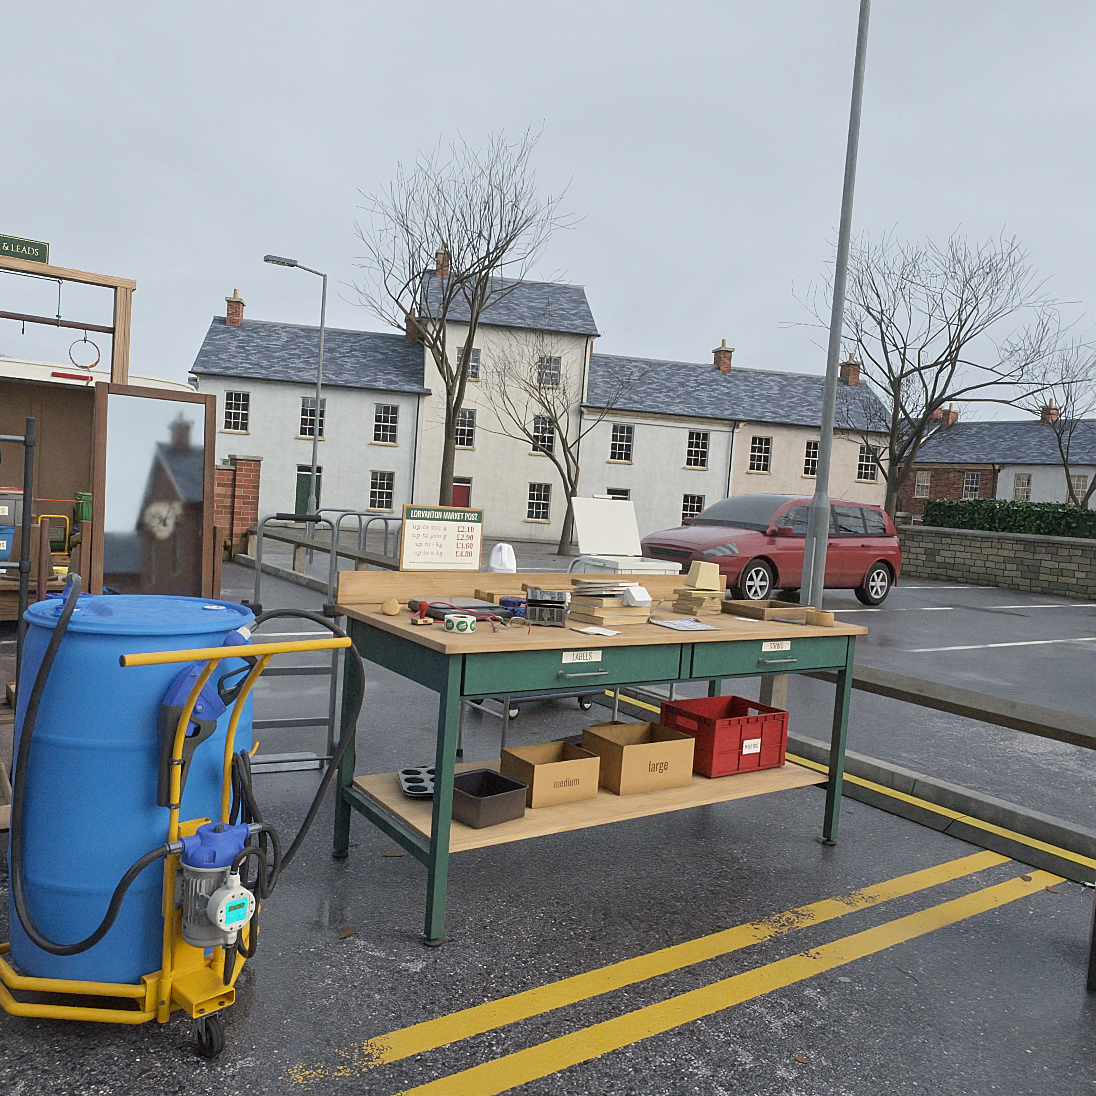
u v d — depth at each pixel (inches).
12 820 78.36
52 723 77.57
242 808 82.99
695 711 144.01
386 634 109.31
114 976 79.02
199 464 128.30
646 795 122.00
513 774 117.03
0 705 142.46
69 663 77.28
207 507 128.49
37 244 128.47
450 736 97.15
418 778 119.46
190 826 79.10
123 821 77.98
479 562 130.28
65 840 77.59
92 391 312.99
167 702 76.96
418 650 102.46
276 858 80.88
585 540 184.48
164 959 77.67
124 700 77.51
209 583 128.49
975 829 144.34
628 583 119.81
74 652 77.29
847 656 135.00
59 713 77.39
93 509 120.14
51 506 302.08
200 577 128.14
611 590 120.71
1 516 231.97
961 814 150.19
